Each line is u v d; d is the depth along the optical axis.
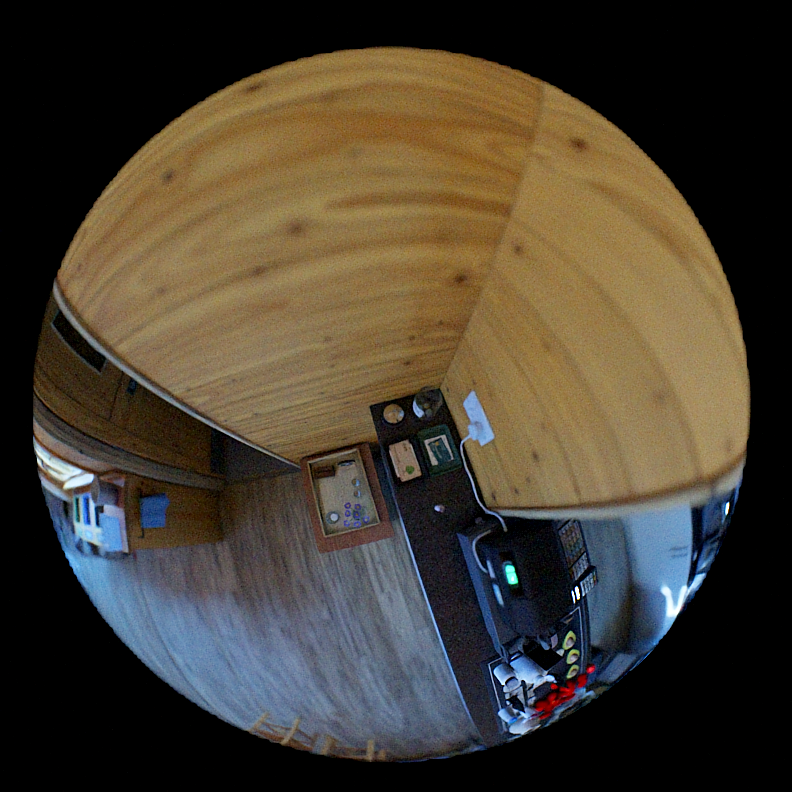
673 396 0.114
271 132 0.096
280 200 0.180
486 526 0.545
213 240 0.184
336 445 1.131
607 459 0.219
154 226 0.116
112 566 0.743
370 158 0.162
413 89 0.075
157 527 0.707
